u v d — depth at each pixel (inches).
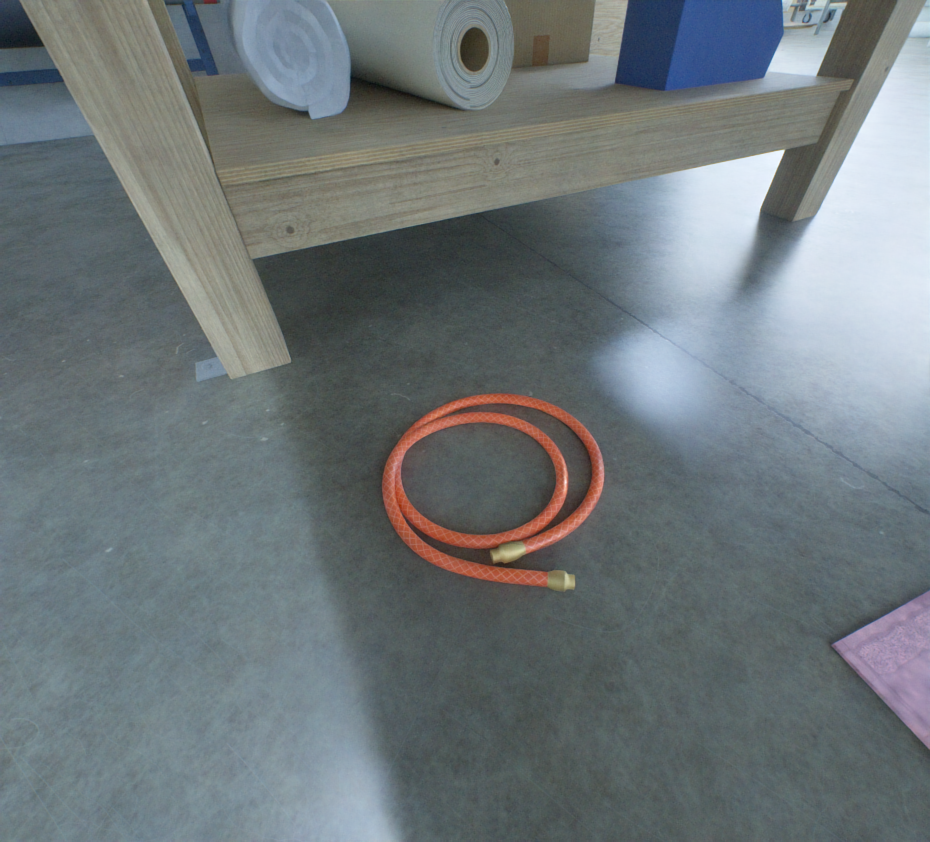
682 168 30.52
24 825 11.19
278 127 25.13
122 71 15.38
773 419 20.95
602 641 13.97
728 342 25.67
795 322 27.00
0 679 13.70
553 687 13.07
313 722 12.62
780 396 22.13
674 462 19.22
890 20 29.26
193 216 18.94
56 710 13.03
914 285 29.87
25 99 71.46
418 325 28.08
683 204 42.74
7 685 13.57
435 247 37.01
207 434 21.39
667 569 15.65
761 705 12.58
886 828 10.67
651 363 24.44
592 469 18.65
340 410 22.37
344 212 22.47
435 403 22.54
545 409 21.44
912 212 39.44
